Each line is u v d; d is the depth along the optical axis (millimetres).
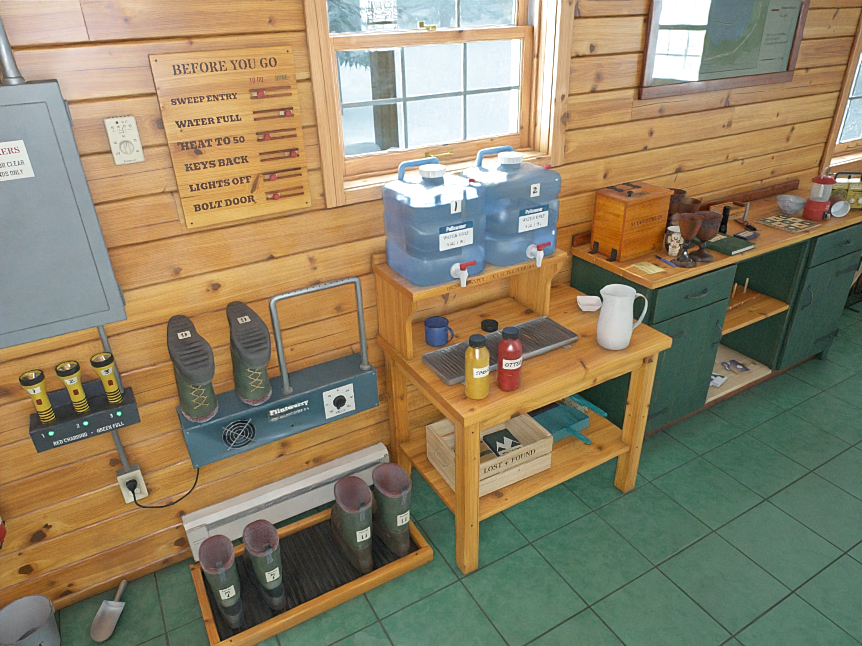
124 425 1772
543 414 2513
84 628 1960
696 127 2627
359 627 1936
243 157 1714
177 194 1685
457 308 2367
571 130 2295
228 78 1612
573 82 2204
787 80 2774
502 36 2096
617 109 2361
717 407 2915
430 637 1897
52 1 1378
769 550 2147
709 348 2585
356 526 1959
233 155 1699
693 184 2773
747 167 2924
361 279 2096
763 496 2382
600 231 2410
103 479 1919
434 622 1944
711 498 2384
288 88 1693
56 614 2010
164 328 1821
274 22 1630
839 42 2890
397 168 2085
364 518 1947
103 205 1604
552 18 2066
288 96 1708
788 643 1831
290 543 2207
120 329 1757
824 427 2749
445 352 2051
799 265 2741
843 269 2913
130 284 1720
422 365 1992
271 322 1991
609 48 2222
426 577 2100
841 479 2448
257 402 1892
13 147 1367
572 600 1998
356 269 2070
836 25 2827
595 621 1926
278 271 1931
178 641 1911
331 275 2032
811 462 2545
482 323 2193
